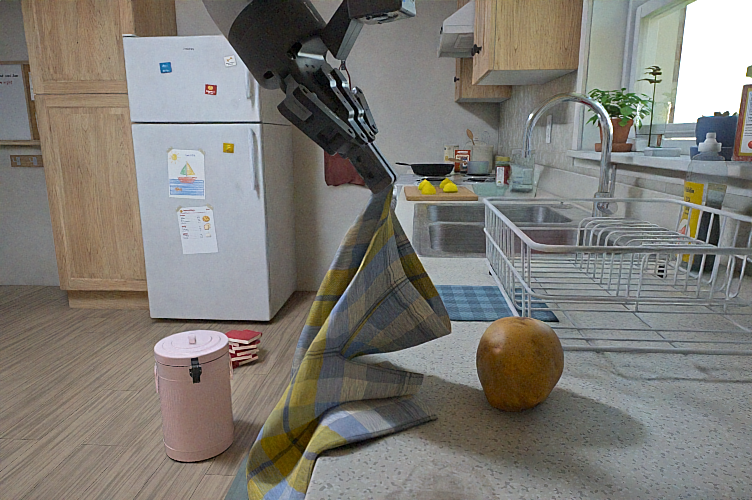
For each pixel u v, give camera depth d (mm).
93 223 3320
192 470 1806
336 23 401
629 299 484
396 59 3522
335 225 3799
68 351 2815
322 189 3749
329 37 407
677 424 410
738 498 326
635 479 344
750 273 839
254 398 2304
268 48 398
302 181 3748
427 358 534
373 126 453
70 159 3241
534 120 1291
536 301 645
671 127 1402
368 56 3531
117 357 2737
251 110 2897
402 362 524
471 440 389
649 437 393
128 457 1880
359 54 3533
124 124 3169
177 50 2858
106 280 3396
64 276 3412
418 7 3442
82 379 2488
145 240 3107
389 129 3624
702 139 1008
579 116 1756
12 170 3893
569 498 326
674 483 340
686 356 537
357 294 433
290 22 396
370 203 439
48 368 2608
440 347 561
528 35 1796
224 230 3058
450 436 394
